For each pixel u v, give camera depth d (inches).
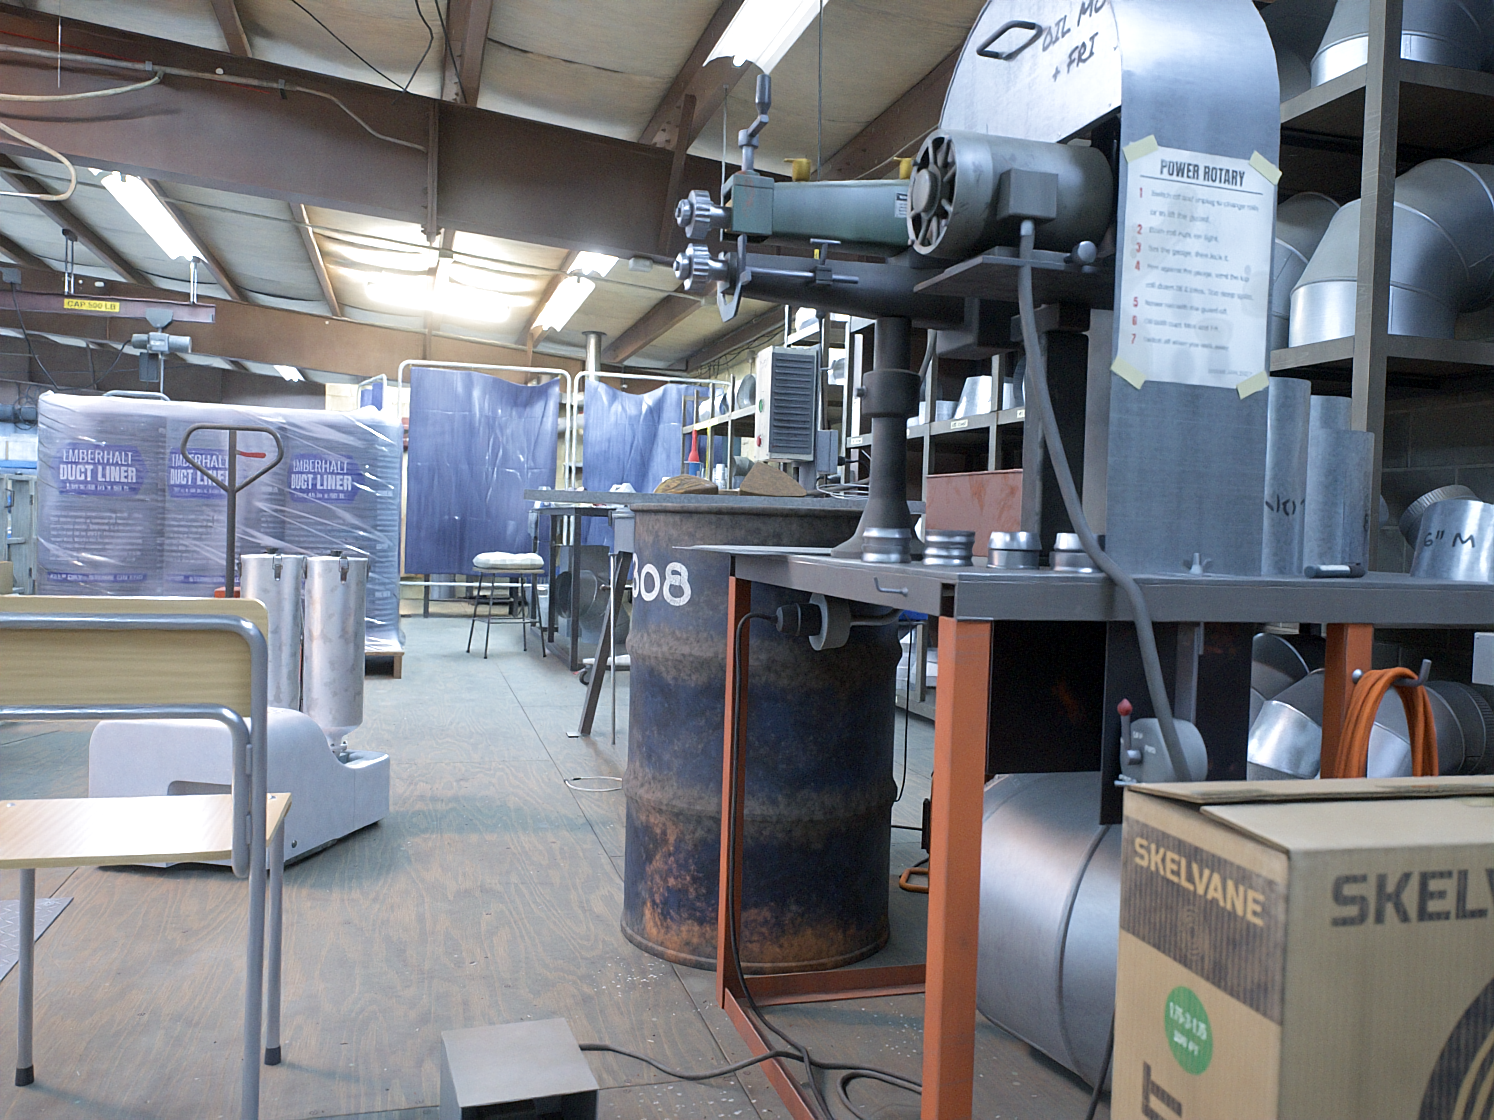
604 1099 68.20
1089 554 50.23
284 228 362.67
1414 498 142.74
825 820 88.32
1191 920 38.27
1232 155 54.48
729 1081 70.90
